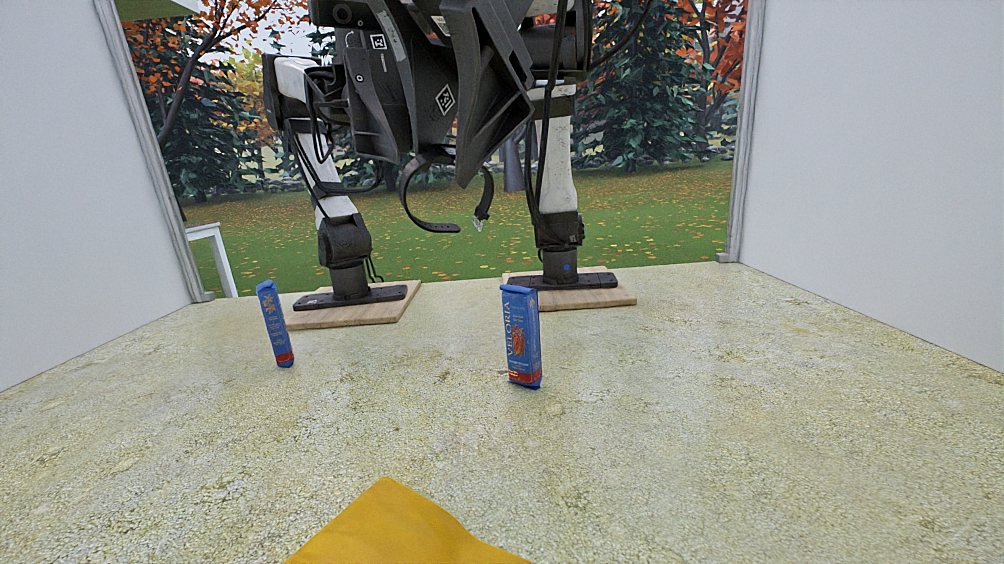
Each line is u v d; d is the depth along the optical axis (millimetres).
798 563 243
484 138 310
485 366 508
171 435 419
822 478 302
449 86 327
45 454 405
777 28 692
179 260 855
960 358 441
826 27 591
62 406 494
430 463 350
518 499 305
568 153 608
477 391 454
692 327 569
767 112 733
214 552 282
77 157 666
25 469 385
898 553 244
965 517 263
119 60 745
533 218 623
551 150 604
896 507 274
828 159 605
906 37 479
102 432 434
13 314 564
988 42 400
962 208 434
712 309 625
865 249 554
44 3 633
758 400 398
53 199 626
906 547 247
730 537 263
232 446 394
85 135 681
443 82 321
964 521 261
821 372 436
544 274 754
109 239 710
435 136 335
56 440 426
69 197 649
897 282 512
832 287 616
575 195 670
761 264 783
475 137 300
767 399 399
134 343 679
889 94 505
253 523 303
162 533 301
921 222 477
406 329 644
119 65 745
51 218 621
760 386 421
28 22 609
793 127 672
